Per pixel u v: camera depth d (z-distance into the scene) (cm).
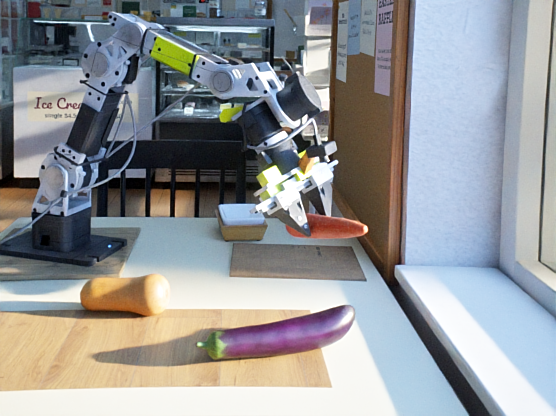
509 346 82.9
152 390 75.3
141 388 75.7
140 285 92.3
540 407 70.1
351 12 155.4
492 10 106.9
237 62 101.6
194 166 170.4
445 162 109.0
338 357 83.5
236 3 1364.6
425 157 108.8
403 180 111.9
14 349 84.3
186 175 468.8
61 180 114.0
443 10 106.7
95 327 90.1
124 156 167.9
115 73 109.4
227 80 100.6
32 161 467.2
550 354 81.5
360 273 111.5
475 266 110.7
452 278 104.7
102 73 109.1
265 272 110.8
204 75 103.1
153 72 471.0
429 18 106.7
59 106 464.1
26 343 85.8
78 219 117.3
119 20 108.3
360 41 144.4
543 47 102.1
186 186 484.0
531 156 103.6
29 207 421.3
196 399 73.6
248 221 127.4
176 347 84.7
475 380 75.4
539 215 104.5
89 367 79.8
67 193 113.6
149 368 79.5
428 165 108.9
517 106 104.2
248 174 470.0
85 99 112.0
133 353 83.1
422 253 110.3
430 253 110.3
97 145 117.0
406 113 110.6
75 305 97.8
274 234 133.2
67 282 106.5
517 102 104.2
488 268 110.0
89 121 111.5
